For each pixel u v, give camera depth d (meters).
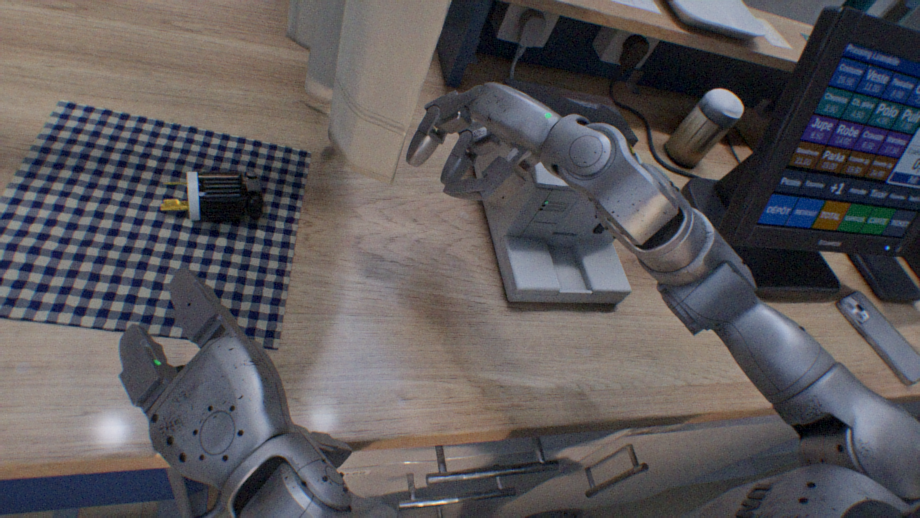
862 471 0.406
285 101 0.716
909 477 0.397
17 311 0.457
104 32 0.683
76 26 0.674
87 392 0.440
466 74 0.893
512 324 0.623
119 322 0.480
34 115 0.578
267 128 0.678
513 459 0.769
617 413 0.598
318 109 0.728
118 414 0.439
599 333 0.657
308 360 0.518
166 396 0.349
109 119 0.605
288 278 0.561
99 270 0.500
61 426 0.420
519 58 0.966
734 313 0.476
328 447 0.394
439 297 0.612
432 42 0.380
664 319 0.708
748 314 0.476
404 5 0.368
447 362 0.566
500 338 0.606
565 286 0.654
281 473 0.304
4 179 0.524
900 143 0.699
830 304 0.848
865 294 0.898
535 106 0.451
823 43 0.591
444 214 0.690
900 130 0.687
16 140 0.553
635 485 1.189
